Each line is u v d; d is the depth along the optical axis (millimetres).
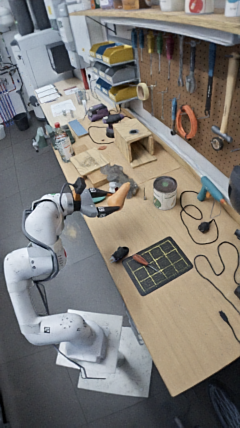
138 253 949
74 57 1862
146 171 1255
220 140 805
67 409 1268
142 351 1460
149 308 804
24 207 2523
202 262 881
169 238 970
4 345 1600
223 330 705
